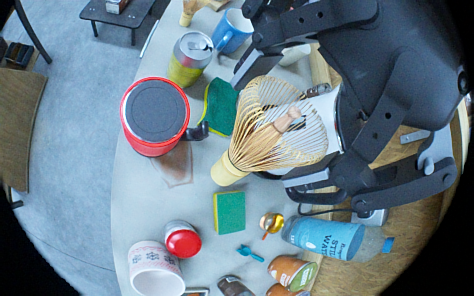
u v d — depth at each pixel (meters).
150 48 0.334
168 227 0.234
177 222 0.250
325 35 0.059
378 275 0.117
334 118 0.205
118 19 0.844
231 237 0.295
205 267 0.246
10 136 0.327
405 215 0.163
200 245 0.215
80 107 0.873
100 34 1.047
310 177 0.081
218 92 0.349
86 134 0.856
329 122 0.212
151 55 0.331
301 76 0.537
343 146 0.194
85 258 0.500
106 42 1.063
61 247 0.415
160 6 1.373
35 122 0.632
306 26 0.059
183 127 0.157
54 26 0.808
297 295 0.197
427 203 0.119
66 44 0.873
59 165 0.683
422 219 0.111
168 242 0.197
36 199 0.458
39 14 0.688
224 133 0.332
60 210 0.567
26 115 0.518
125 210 0.227
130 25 0.876
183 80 0.298
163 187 0.274
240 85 0.117
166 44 0.354
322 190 0.406
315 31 0.057
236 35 0.344
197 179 0.307
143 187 0.257
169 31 0.366
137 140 0.134
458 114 0.054
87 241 0.588
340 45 0.055
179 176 0.293
